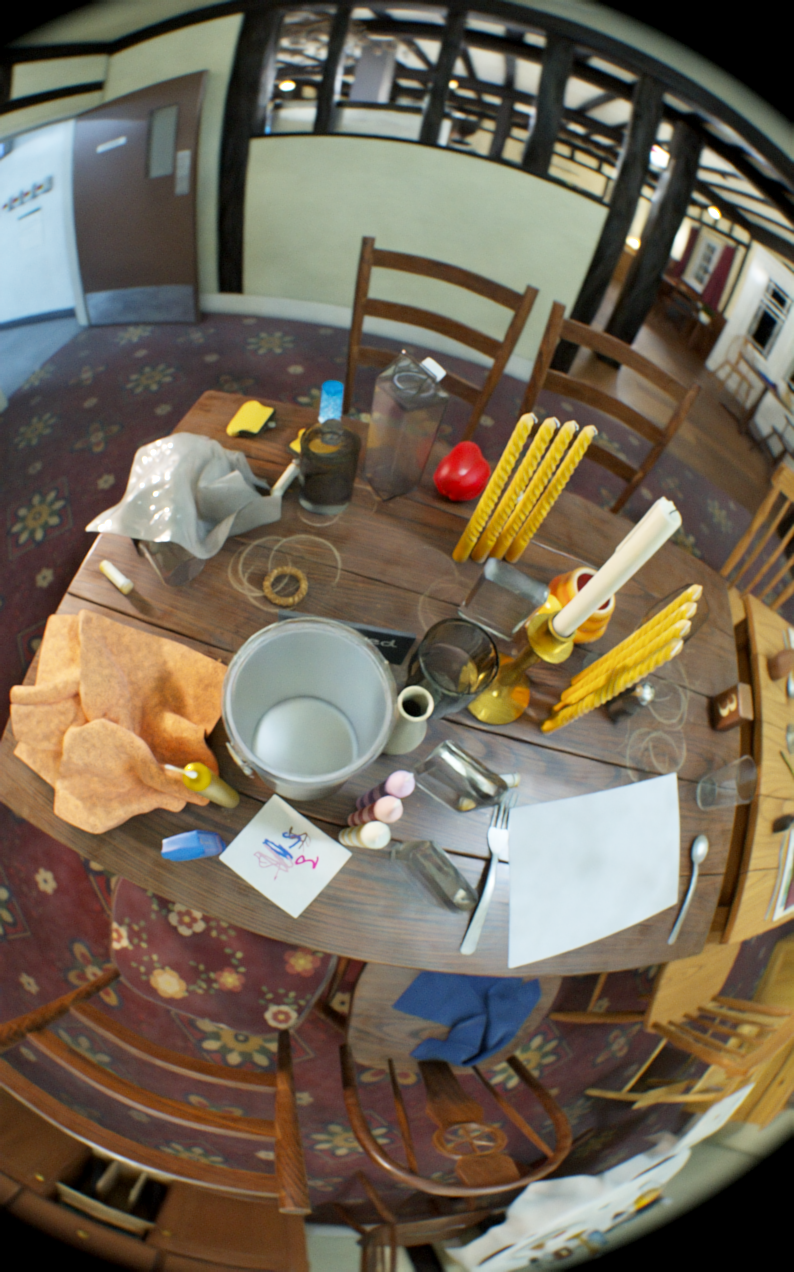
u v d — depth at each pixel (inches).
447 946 16.42
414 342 84.26
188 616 21.94
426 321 34.30
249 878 17.17
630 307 77.10
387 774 19.72
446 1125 11.39
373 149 41.92
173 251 63.96
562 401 82.46
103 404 69.56
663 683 22.93
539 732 21.09
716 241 77.66
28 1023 9.83
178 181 45.91
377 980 24.13
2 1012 25.42
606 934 16.48
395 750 18.36
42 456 63.37
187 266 67.90
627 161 22.81
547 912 17.18
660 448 32.53
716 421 101.49
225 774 19.03
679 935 15.98
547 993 23.46
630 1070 26.67
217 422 27.93
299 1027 34.39
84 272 66.91
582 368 92.60
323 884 17.38
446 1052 20.29
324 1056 32.57
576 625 14.72
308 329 83.82
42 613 51.62
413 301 75.23
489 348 33.61
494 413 76.21
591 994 36.18
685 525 71.74
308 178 50.90
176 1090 26.63
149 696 19.74
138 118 23.91
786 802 19.62
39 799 17.17
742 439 102.53
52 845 39.89
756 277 62.14
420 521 25.69
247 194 55.44
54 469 62.14
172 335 81.00
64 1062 8.61
